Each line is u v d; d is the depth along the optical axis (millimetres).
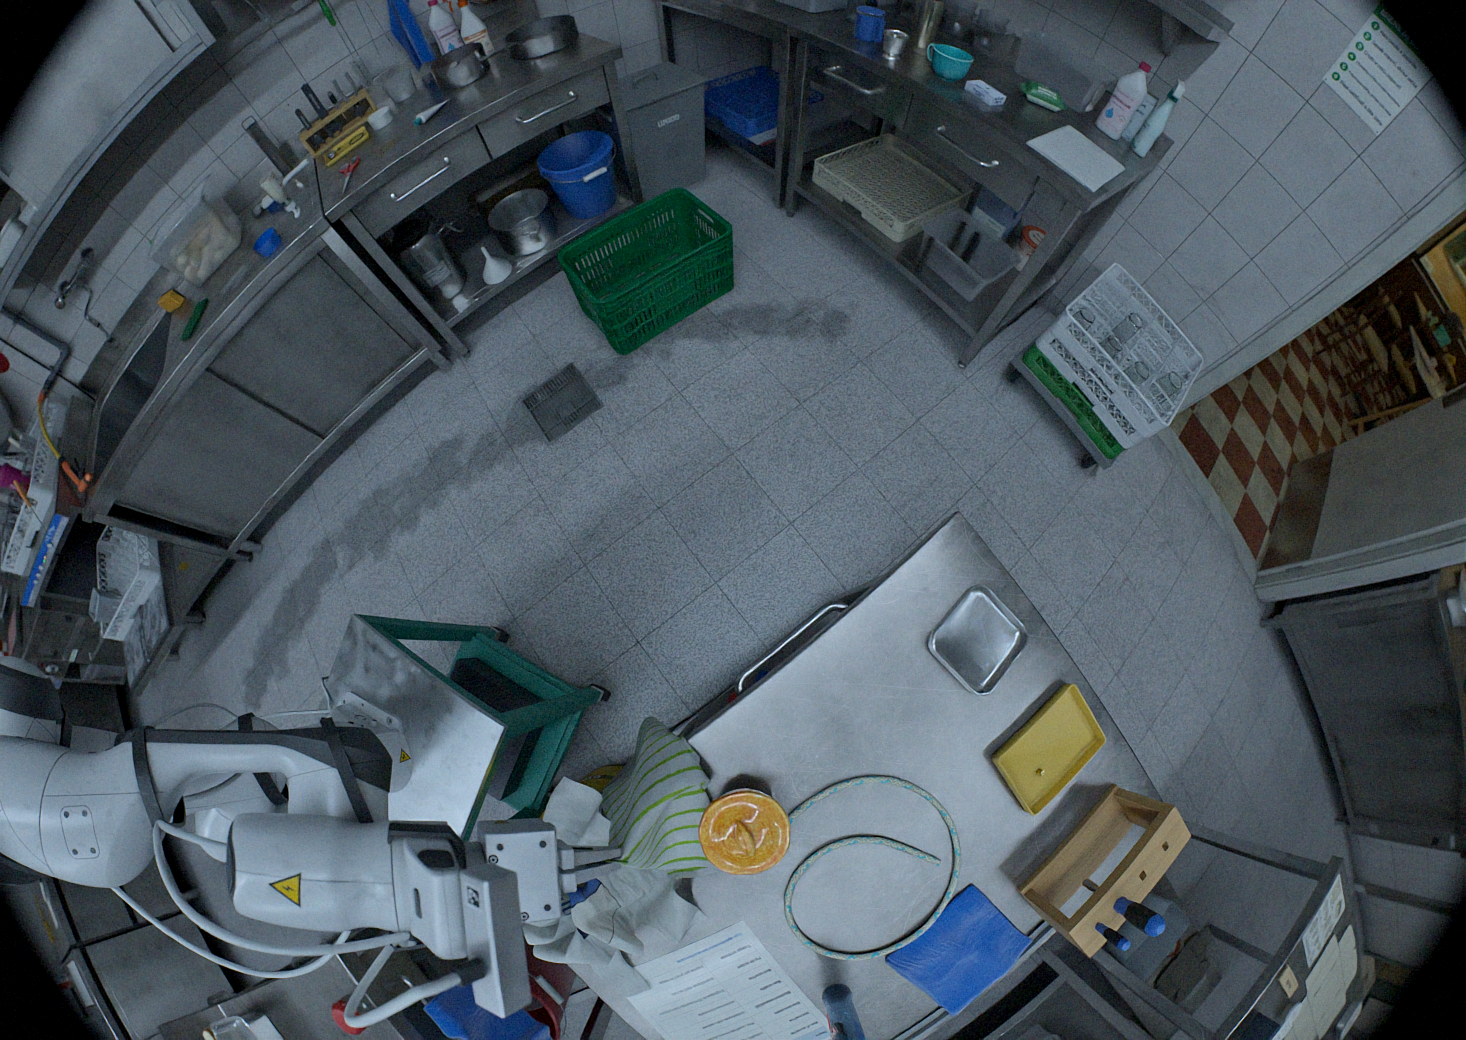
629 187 1522
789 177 1618
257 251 767
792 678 523
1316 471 1257
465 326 1712
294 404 1192
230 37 441
